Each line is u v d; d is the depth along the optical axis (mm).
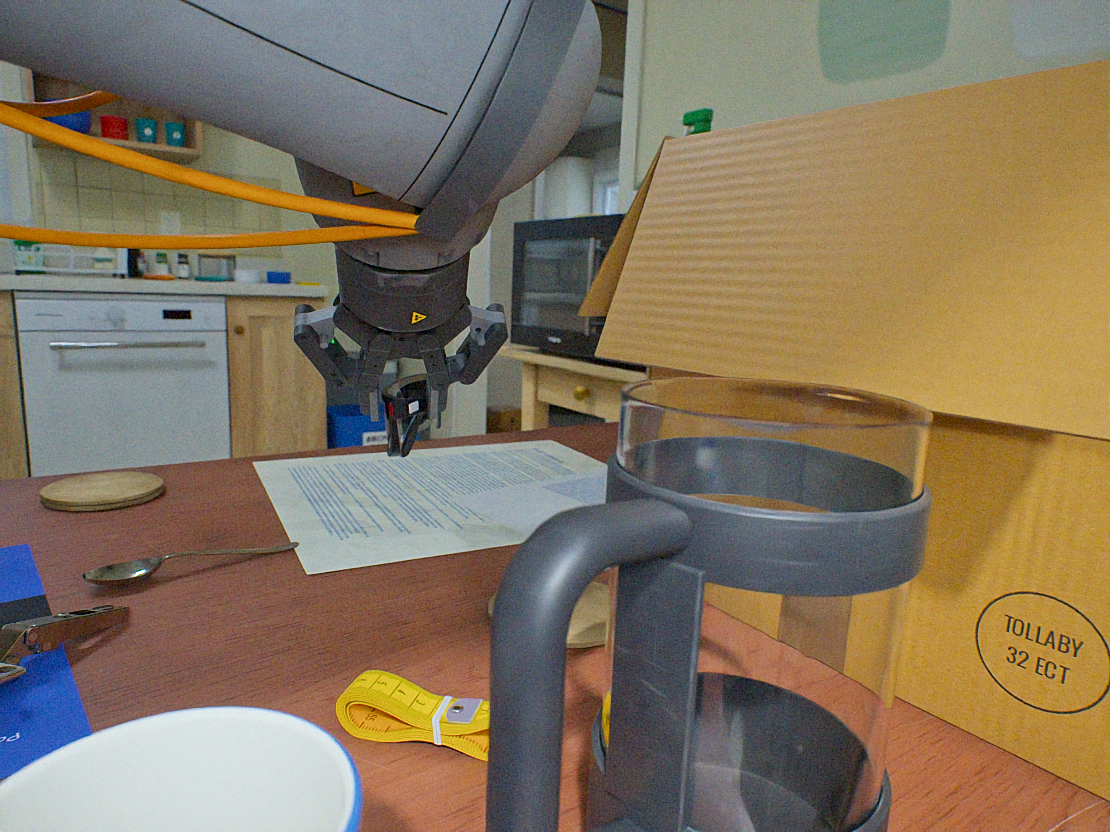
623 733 221
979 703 344
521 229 1606
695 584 195
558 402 1648
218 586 477
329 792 173
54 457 2343
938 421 350
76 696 347
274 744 183
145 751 178
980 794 307
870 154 353
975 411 285
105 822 174
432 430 3128
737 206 409
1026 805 301
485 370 2967
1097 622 303
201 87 209
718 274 406
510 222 3834
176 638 408
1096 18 1087
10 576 476
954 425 344
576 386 1541
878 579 193
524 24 231
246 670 378
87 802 170
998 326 287
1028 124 299
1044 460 315
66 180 2729
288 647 403
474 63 229
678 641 201
